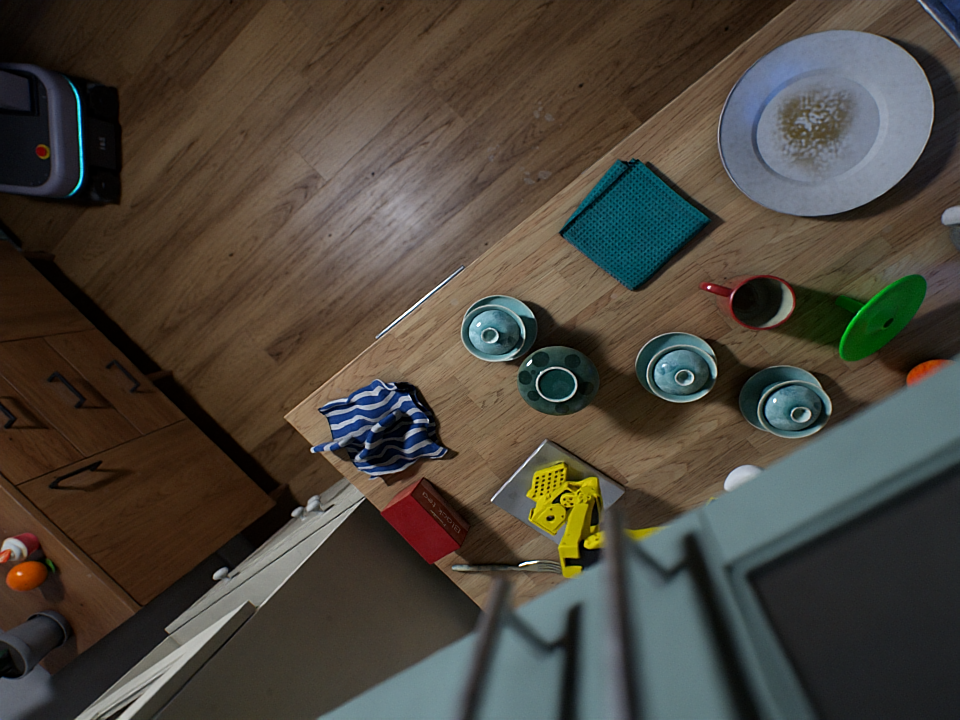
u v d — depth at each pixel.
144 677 0.732
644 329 0.828
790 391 0.736
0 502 1.296
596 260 0.806
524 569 0.950
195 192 1.874
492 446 0.917
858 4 0.686
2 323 1.610
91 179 1.833
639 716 0.151
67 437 1.505
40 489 1.353
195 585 1.901
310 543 1.115
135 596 1.337
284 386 1.989
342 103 1.717
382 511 0.900
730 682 0.188
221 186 1.853
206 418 2.082
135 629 1.658
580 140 1.620
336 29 1.667
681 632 0.227
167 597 1.799
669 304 0.813
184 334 2.013
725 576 0.239
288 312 1.918
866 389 0.792
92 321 2.072
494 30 1.590
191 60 1.769
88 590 1.313
